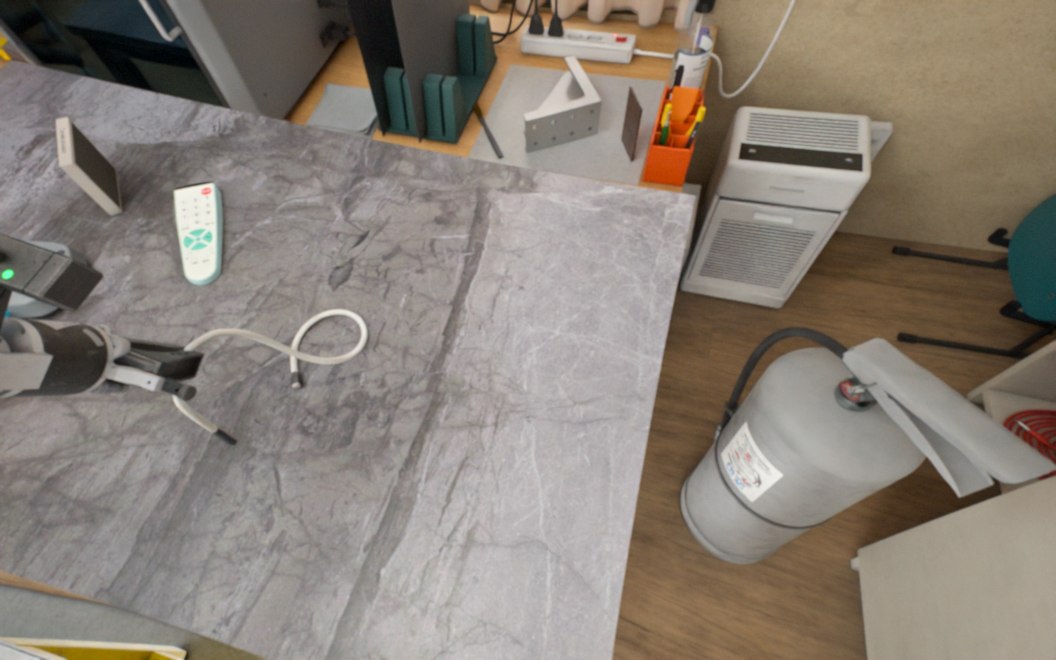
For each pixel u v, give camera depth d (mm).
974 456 628
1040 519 776
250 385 728
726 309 1614
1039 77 1292
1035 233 1452
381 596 585
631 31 1363
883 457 763
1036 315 1368
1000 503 843
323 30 1311
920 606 972
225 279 827
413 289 796
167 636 1263
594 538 600
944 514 1300
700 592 1235
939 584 936
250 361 748
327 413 699
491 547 601
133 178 952
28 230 898
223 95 1123
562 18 1323
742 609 1216
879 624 1077
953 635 891
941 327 1544
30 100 1070
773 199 1283
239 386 728
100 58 1272
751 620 1206
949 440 646
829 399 797
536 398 690
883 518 1299
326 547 614
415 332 756
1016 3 1198
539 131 1127
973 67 1301
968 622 865
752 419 868
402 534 615
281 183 931
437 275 807
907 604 1006
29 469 690
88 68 1253
